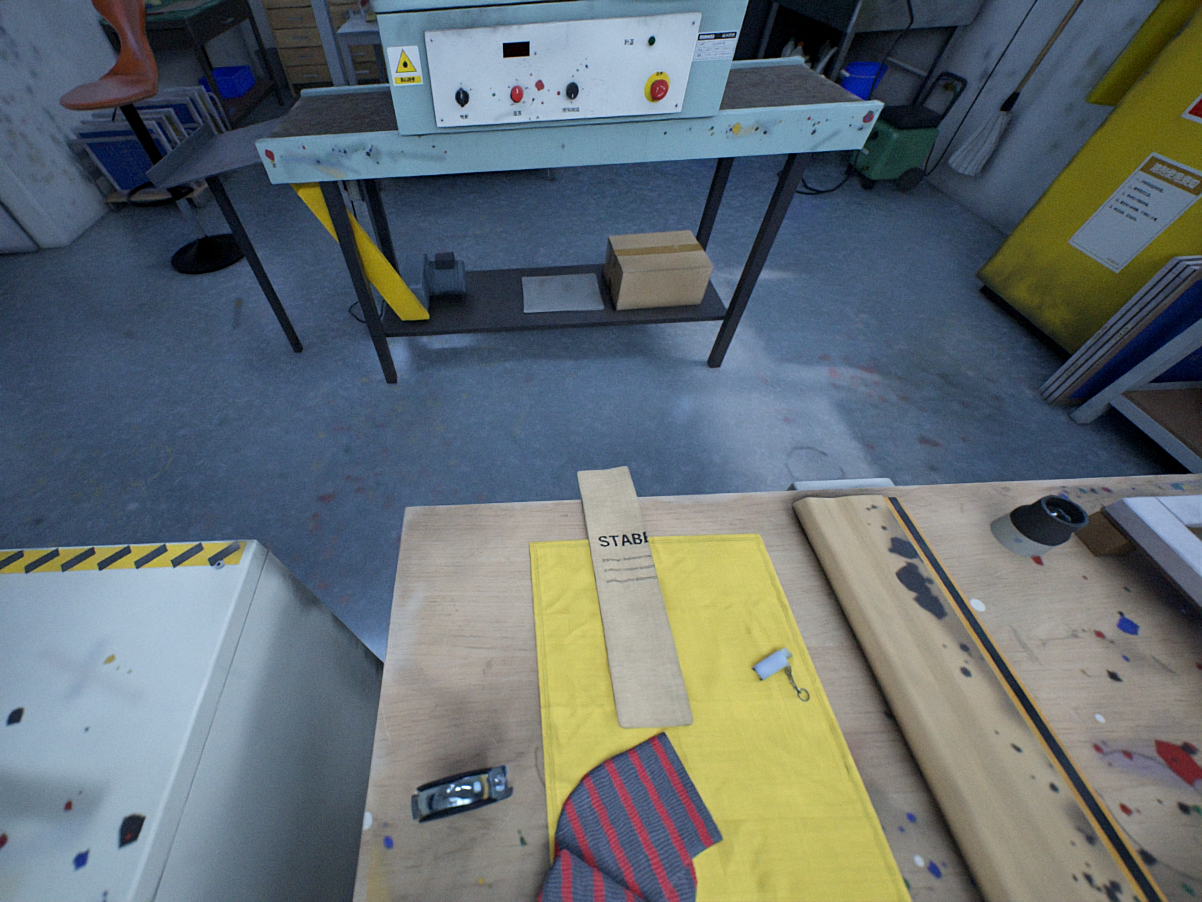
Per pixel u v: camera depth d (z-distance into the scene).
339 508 1.485
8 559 0.494
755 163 3.017
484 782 0.328
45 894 0.324
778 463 1.514
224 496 1.536
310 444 1.663
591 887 0.319
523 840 0.353
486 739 0.396
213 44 4.247
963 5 2.364
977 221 2.422
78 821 0.350
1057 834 0.322
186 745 0.380
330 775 0.653
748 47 3.412
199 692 0.403
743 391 1.727
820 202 2.636
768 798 0.361
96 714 0.395
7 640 0.440
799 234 2.424
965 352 1.802
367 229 2.692
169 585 0.467
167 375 1.945
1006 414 1.598
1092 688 0.398
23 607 0.460
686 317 1.675
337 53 1.448
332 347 2.011
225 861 0.422
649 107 1.103
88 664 0.422
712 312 1.686
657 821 0.349
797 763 0.374
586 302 1.756
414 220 2.736
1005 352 1.792
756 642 0.433
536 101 1.089
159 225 2.857
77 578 0.477
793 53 3.126
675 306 1.720
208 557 0.485
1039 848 0.320
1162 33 1.639
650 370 1.823
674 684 0.408
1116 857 0.319
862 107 1.141
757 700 0.403
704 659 0.426
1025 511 0.466
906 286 2.092
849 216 2.519
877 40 3.057
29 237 2.669
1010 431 1.551
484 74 1.047
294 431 1.707
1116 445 1.495
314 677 0.617
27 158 2.532
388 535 1.414
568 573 0.485
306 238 2.658
